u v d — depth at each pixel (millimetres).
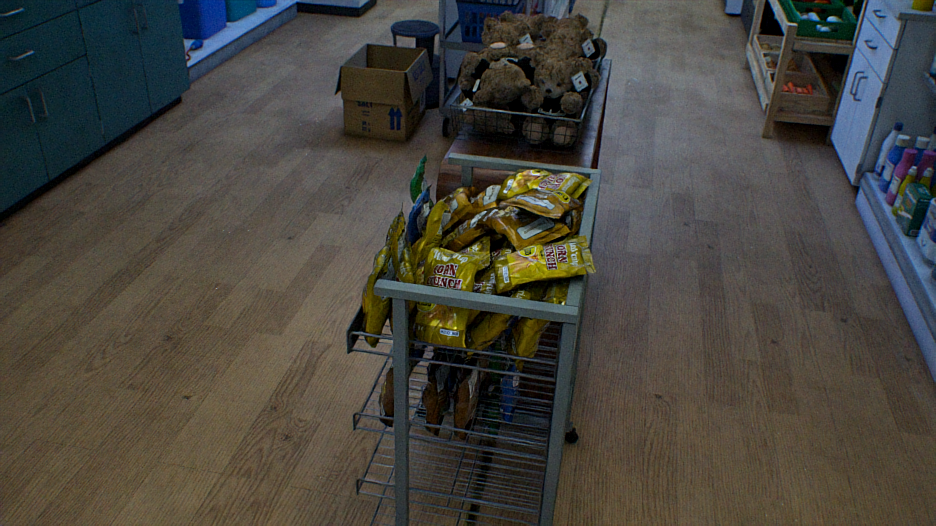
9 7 3243
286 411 2497
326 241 3398
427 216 1797
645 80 5354
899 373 2763
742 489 2285
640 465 2352
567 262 1557
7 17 3240
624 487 2277
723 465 2363
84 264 3180
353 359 2727
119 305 2950
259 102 4765
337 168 4019
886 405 2617
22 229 3398
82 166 3924
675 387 2659
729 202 3842
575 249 1584
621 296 3114
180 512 2148
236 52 5533
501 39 2456
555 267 1551
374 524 2136
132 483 2228
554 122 2233
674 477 2316
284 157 4110
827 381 2713
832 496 2274
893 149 3545
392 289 1506
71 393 2534
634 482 2294
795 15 4397
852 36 4261
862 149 3775
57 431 2390
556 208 1690
